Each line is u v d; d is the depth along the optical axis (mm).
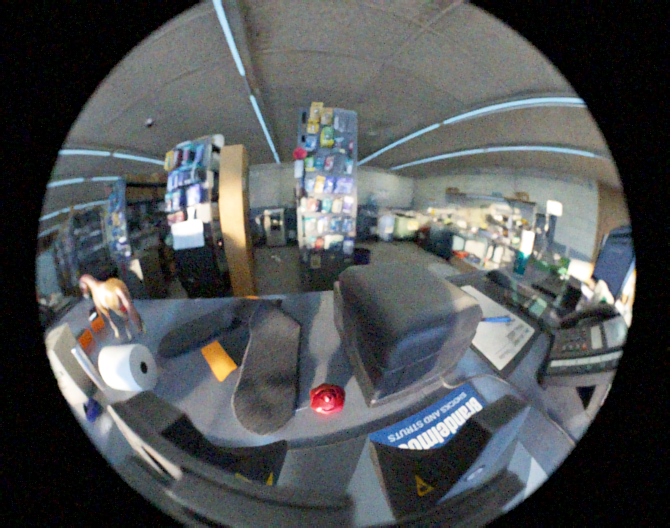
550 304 237
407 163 4071
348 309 189
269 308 271
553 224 1162
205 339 220
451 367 155
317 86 1138
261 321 252
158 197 1989
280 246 4935
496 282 404
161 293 1848
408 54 514
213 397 132
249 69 643
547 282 350
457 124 1446
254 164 4290
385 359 110
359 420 130
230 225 1708
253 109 1425
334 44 510
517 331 193
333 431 118
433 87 872
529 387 91
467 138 1734
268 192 4788
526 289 346
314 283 2212
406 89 1043
